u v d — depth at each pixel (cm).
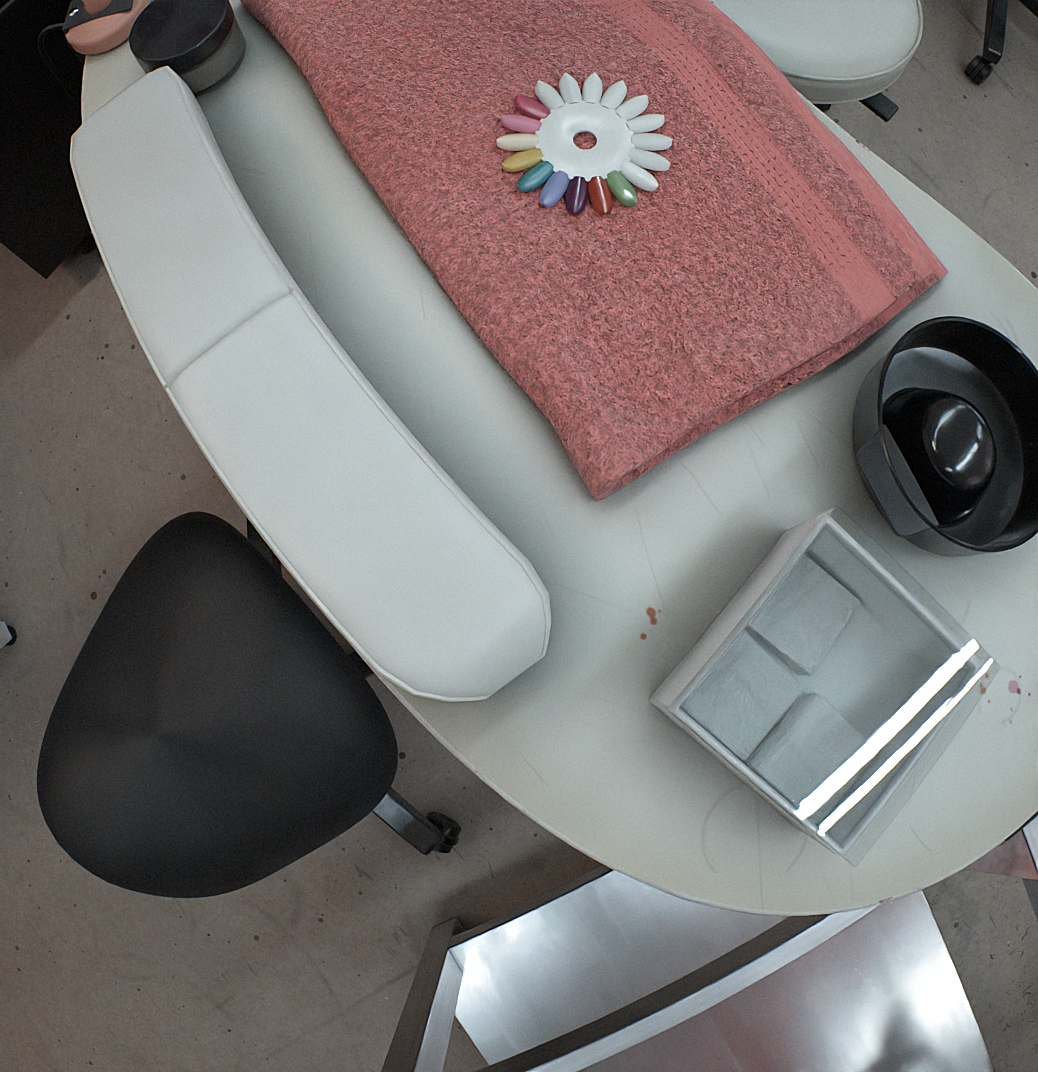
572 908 91.6
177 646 63.8
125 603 67.7
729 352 42.9
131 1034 101.4
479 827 107.8
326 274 46.1
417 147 45.3
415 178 45.1
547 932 91.1
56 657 111.4
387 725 67.4
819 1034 88.0
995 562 43.3
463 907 105.9
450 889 106.4
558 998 89.6
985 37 120.5
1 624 108.7
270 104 48.2
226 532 67.5
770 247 44.3
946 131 125.3
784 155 45.3
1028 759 41.4
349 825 70.7
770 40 73.0
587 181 44.5
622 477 42.1
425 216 44.8
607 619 43.0
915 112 125.8
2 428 117.2
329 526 37.7
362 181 47.1
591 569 43.4
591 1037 52.9
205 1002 102.8
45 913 104.6
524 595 37.1
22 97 81.3
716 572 43.3
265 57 48.9
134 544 114.1
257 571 65.6
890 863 40.6
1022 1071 98.4
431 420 44.7
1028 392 42.0
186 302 39.1
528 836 107.6
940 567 43.3
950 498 40.6
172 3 44.3
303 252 46.4
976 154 124.6
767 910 40.3
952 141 124.9
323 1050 101.8
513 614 36.8
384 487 37.9
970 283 46.1
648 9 47.1
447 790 108.7
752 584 40.7
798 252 44.3
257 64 48.8
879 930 90.3
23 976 102.4
